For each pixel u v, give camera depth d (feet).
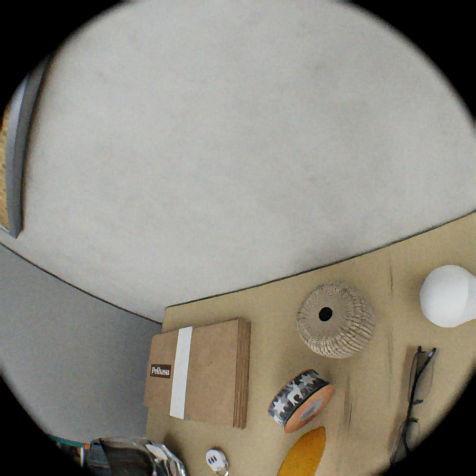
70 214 0.902
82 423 1.355
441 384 0.445
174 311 1.699
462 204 0.582
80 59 0.349
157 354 1.432
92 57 0.352
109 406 1.636
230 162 0.634
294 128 0.520
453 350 0.470
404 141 0.473
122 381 1.849
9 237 1.210
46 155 0.609
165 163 0.652
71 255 1.275
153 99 0.475
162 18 0.297
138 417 1.789
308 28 0.302
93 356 1.740
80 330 1.739
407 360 0.584
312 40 0.324
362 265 0.889
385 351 0.661
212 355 1.103
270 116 0.501
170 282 1.394
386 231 0.791
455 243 0.609
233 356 1.013
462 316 0.416
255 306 1.198
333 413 0.666
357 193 0.664
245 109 0.492
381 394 0.586
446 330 0.523
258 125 0.526
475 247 0.534
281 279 1.204
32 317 1.417
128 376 1.917
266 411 0.850
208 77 0.427
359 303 0.626
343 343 0.606
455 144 0.414
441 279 0.483
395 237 0.812
